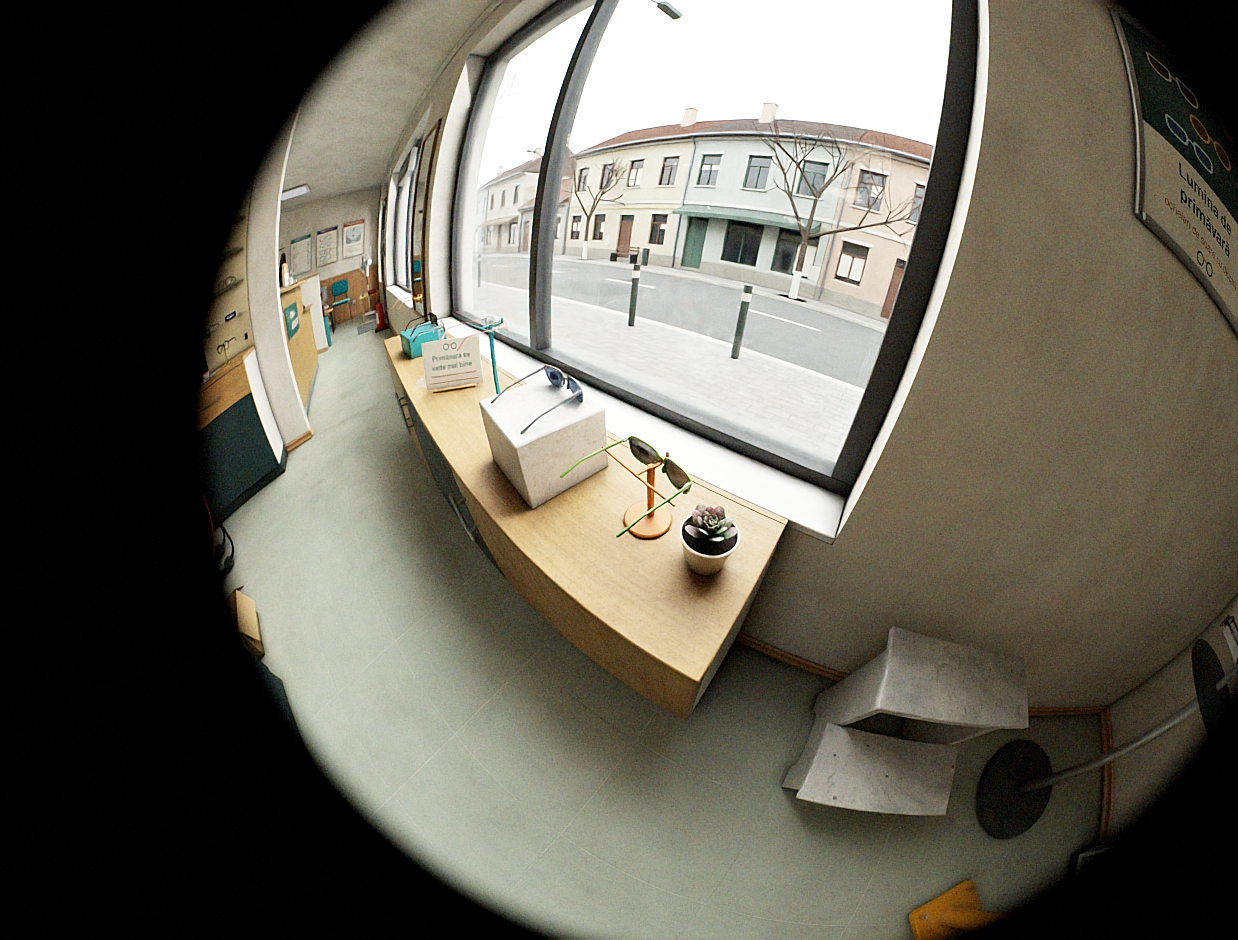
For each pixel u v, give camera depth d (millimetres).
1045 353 307
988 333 337
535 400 508
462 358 682
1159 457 231
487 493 448
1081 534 349
